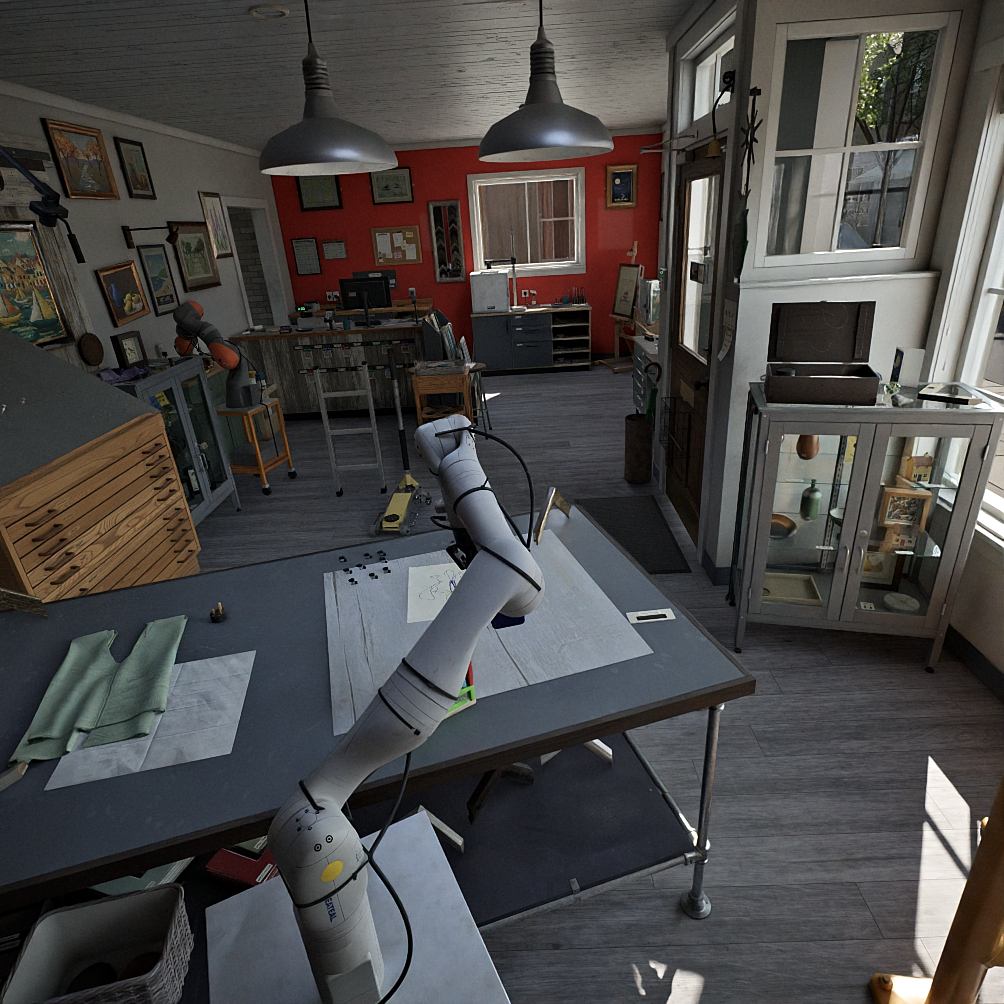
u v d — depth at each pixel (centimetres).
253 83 410.0
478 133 704.1
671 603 167.7
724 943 169.5
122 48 319.8
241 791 119.1
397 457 544.5
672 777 220.1
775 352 252.5
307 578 191.3
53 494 260.2
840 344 244.7
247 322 677.2
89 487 282.0
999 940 127.8
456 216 778.0
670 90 367.6
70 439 280.2
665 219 396.2
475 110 559.4
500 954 170.2
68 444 276.8
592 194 769.3
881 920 172.5
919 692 250.7
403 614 170.1
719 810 207.0
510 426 607.5
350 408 661.2
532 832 174.5
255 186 716.6
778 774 218.6
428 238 790.7
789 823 201.1
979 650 254.6
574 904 181.5
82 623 175.7
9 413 272.2
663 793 185.8
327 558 202.2
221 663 155.2
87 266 429.9
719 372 303.2
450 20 309.3
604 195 769.7
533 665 147.5
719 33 290.1
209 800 117.6
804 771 219.2
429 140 736.0
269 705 140.4
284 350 636.5
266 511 454.1
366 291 624.8
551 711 133.6
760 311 272.8
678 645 151.3
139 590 190.6
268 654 157.6
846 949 166.3
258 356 638.6
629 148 748.7
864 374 243.4
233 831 112.1
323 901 76.1
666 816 176.7
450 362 531.1
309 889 74.1
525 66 411.2
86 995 127.4
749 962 164.9
